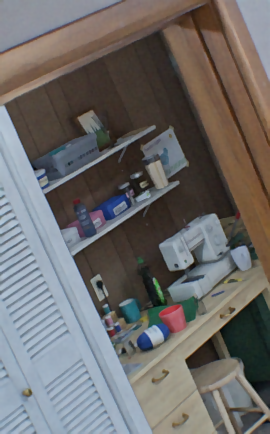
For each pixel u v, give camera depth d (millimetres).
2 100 1569
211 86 1956
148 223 5378
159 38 5698
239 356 5561
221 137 2004
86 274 5014
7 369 3820
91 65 5288
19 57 1526
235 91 1942
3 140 3961
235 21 1920
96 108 5259
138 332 4857
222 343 5519
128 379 4293
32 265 4006
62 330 4048
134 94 5476
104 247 5129
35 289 4001
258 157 1971
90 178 5144
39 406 3894
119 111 5373
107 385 4155
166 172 5542
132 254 5257
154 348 4537
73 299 4078
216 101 1963
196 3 1854
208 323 4738
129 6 1716
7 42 1536
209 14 1907
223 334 5567
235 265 5159
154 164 5226
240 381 4813
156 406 4385
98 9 1686
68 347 4048
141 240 5320
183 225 5079
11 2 1555
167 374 4400
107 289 5093
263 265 2074
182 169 5639
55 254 4043
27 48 1540
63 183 5012
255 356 5492
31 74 1543
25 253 3987
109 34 1675
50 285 4040
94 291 5031
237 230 5555
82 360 4093
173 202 5541
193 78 1988
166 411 4422
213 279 5024
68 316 4076
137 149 5418
